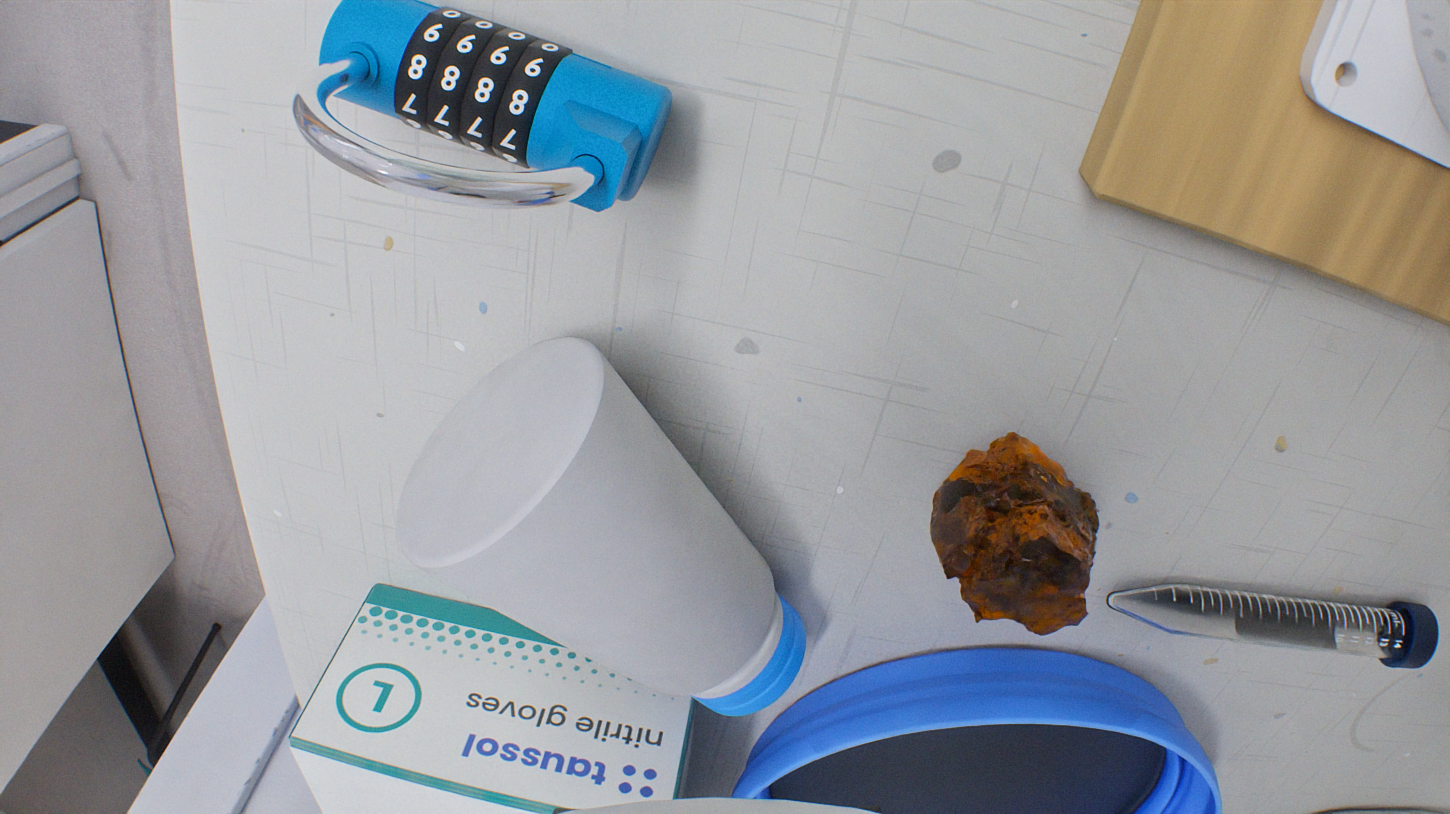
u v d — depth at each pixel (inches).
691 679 7.88
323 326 8.41
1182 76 5.61
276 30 6.68
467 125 6.08
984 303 7.49
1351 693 10.04
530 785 8.50
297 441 9.37
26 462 46.78
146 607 75.13
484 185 4.87
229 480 62.19
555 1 6.41
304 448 9.42
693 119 6.86
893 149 6.82
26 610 48.25
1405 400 7.45
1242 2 5.24
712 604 7.53
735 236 7.40
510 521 6.03
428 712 9.05
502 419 7.12
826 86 6.59
